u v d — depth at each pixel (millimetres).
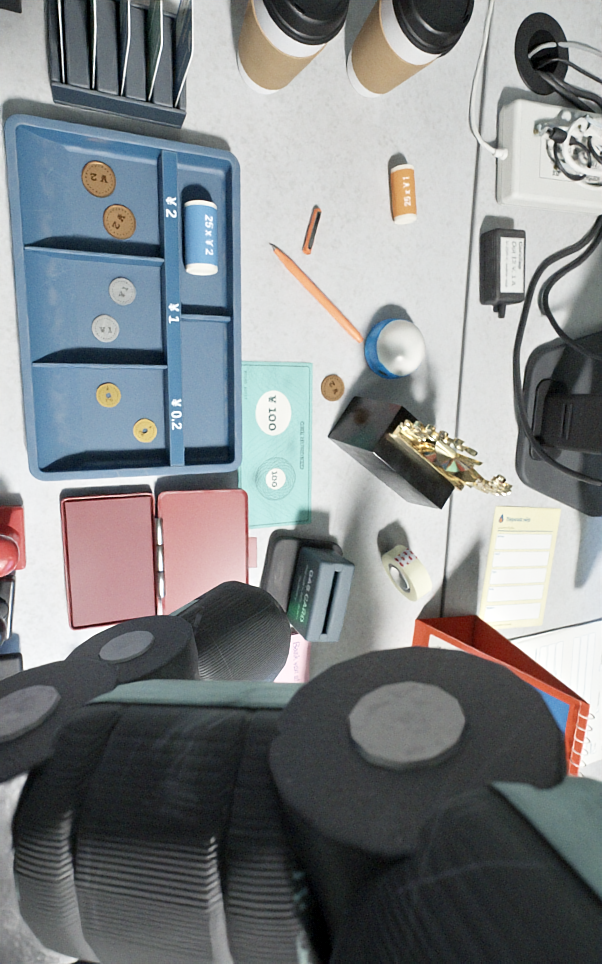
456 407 563
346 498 529
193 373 450
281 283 471
